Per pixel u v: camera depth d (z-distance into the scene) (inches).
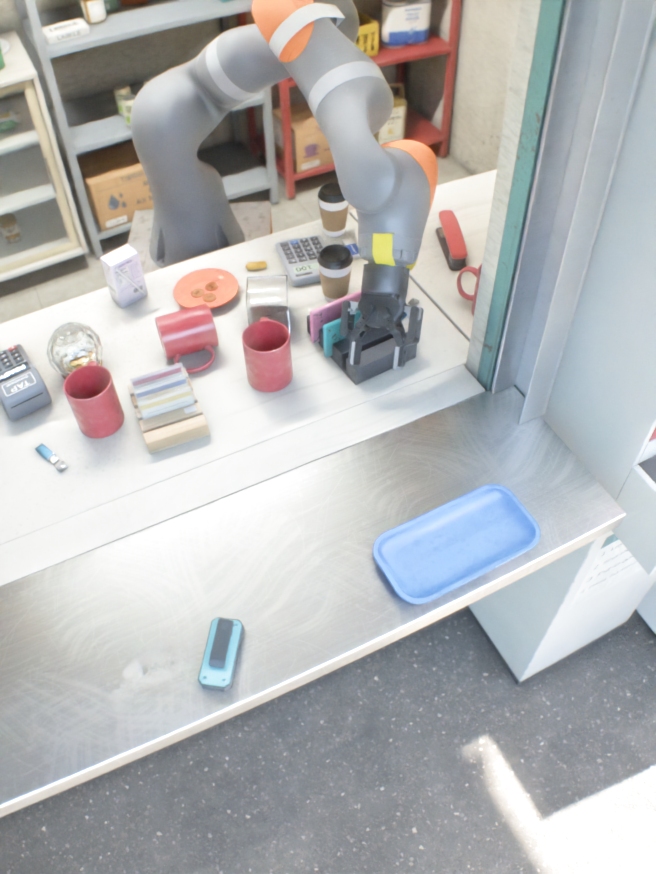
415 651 75.32
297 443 47.66
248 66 52.14
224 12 98.86
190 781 67.48
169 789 67.02
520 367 48.82
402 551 42.19
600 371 43.28
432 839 63.45
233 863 62.65
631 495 44.72
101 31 95.67
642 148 33.57
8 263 110.81
